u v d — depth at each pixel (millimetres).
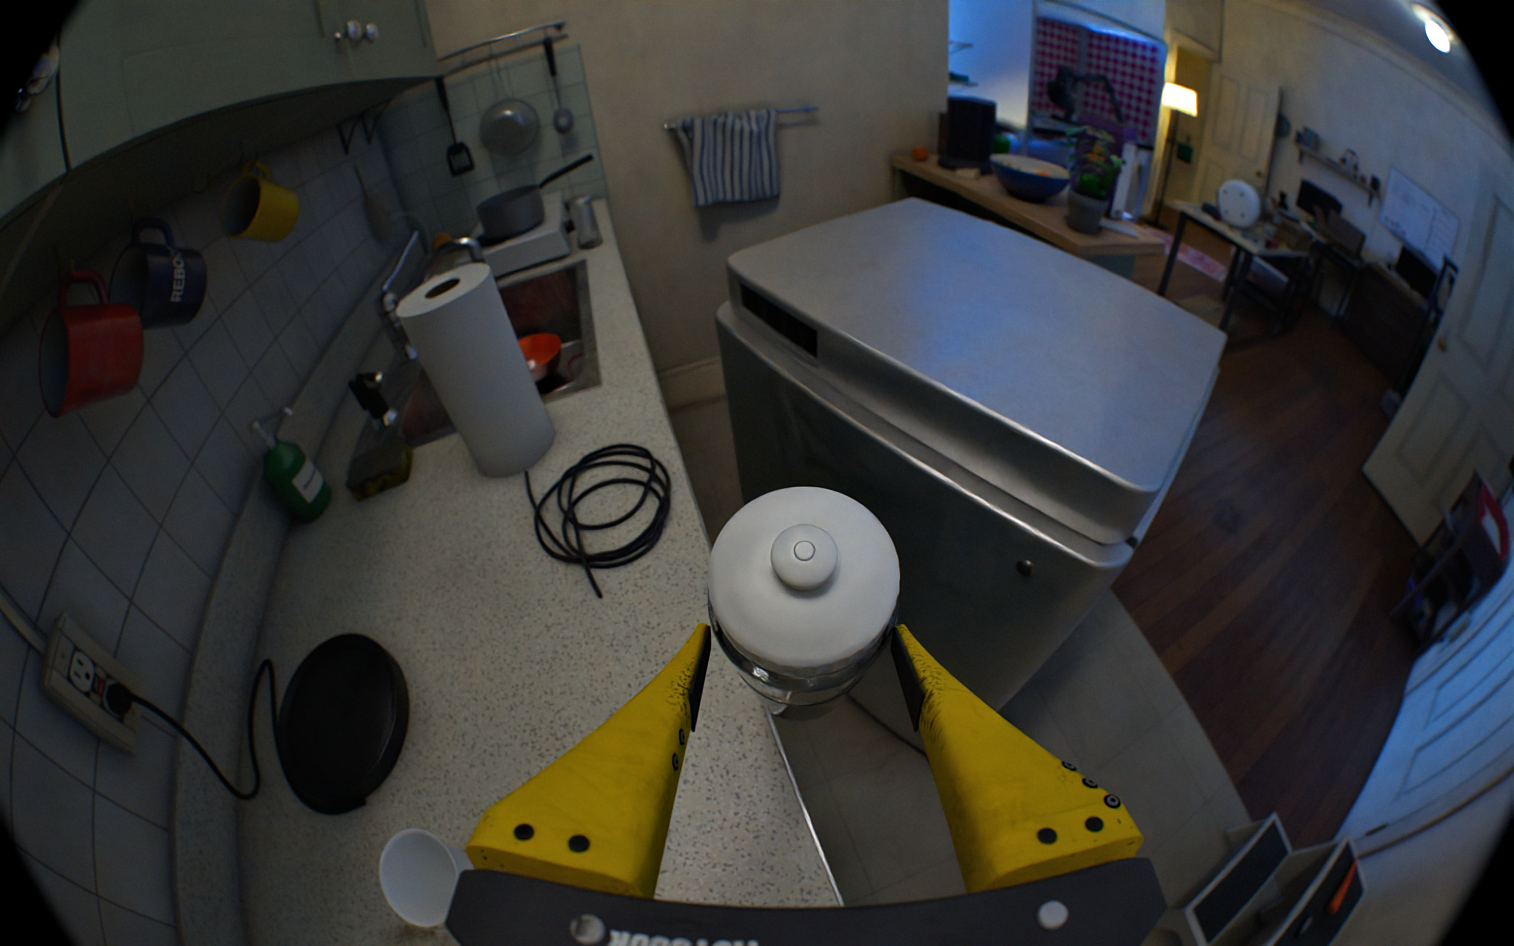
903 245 803
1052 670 1208
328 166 750
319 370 704
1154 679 1120
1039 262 753
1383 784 470
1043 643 590
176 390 352
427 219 1262
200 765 246
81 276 109
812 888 278
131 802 131
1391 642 848
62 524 145
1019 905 60
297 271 660
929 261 754
